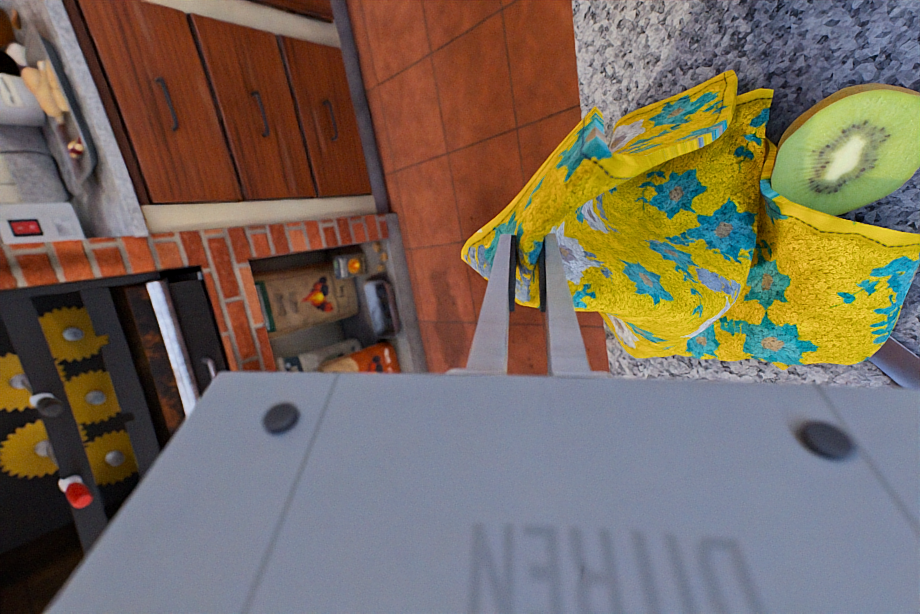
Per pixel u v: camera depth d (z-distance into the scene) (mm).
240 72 1490
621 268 206
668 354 325
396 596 63
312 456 80
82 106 1251
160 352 1729
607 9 318
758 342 279
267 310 1907
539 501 71
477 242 199
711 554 65
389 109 1814
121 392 1293
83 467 1249
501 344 125
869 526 67
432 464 77
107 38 1276
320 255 2254
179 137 1372
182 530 73
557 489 72
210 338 1416
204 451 83
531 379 88
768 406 81
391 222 1916
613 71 324
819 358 259
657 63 305
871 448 75
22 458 1526
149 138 1324
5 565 1450
